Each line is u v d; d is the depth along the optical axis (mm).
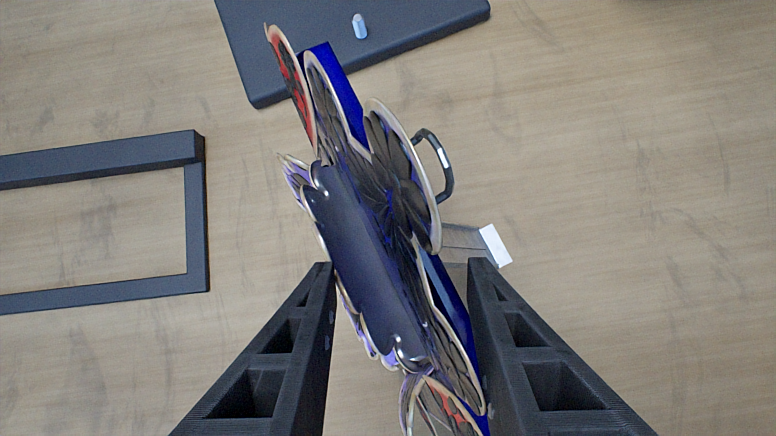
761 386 238
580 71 275
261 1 286
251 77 277
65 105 297
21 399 267
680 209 257
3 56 307
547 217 262
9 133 297
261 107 283
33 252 282
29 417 265
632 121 267
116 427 260
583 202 262
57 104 298
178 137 274
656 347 246
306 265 268
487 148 271
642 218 258
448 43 285
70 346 270
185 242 275
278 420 71
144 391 262
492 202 266
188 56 297
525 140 270
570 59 277
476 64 281
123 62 300
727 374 241
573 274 255
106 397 263
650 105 268
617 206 260
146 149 274
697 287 249
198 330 266
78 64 302
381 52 275
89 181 287
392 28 276
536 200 264
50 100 299
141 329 268
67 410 264
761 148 259
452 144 273
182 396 260
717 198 256
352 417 251
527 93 275
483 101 276
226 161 282
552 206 263
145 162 273
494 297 100
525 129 272
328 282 109
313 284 108
